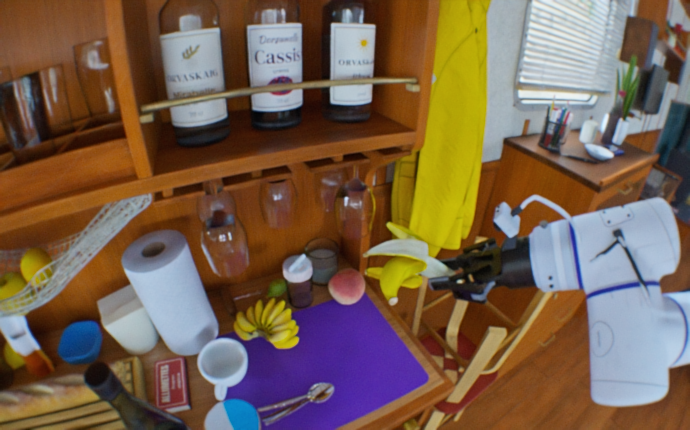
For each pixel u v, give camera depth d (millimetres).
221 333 626
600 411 1144
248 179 389
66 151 294
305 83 359
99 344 529
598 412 1142
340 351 605
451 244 921
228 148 388
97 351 513
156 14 402
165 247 503
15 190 250
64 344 500
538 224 941
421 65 415
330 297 733
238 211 656
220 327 639
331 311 693
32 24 301
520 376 1391
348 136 430
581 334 1575
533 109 992
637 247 285
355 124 479
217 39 342
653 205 287
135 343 532
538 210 931
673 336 239
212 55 343
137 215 550
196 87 347
